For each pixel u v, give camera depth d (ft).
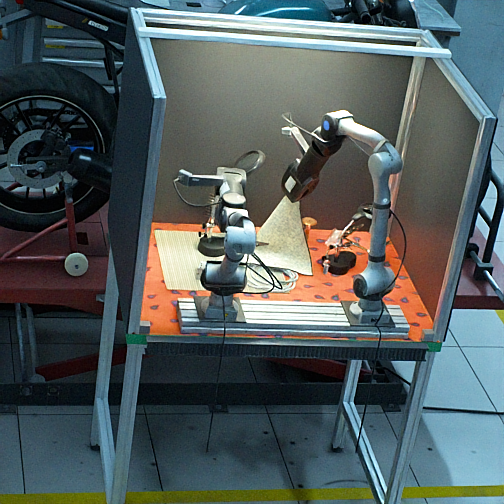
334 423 16.648
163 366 17.210
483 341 18.800
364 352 12.930
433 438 16.660
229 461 15.718
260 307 12.980
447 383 17.764
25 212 15.861
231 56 13.682
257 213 14.594
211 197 14.025
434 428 16.845
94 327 17.772
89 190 15.884
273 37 12.922
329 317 13.000
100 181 15.117
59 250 16.047
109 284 14.535
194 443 15.921
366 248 14.593
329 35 13.746
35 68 15.128
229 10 15.382
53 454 15.391
